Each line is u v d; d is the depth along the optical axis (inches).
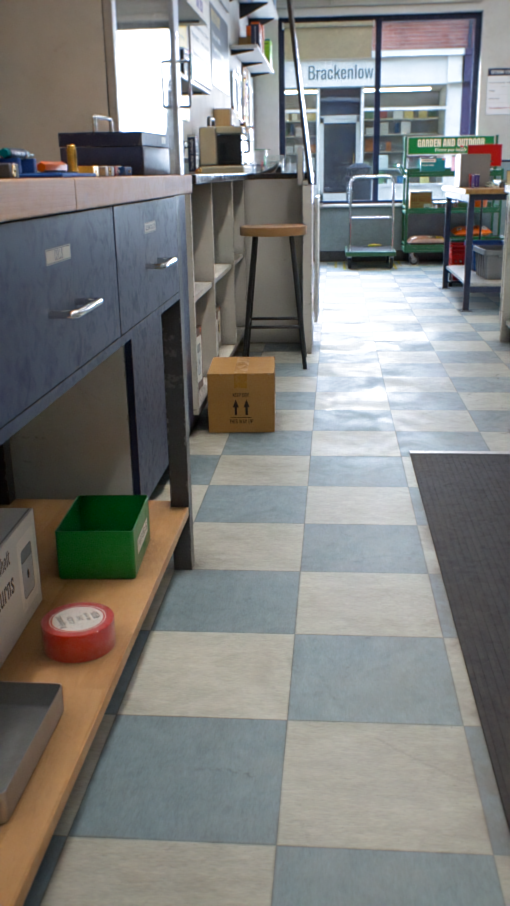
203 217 137.08
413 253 346.02
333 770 55.13
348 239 363.28
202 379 138.35
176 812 51.74
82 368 46.36
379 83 348.04
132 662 67.75
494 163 268.93
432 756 56.28
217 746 57.64
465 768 55.10
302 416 135.08
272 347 188.77
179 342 76.72
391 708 61.37
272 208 185.51
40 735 46.42
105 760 56.45
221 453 117.93
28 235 37.90
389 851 48.49
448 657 67.66
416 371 163.88
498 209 337.25
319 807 51.94
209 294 140.64
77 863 48.04
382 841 49.22
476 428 127.22
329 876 46.84
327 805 52.09
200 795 53.12
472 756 56.21
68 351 43.76
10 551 57.13
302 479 107.40
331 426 129.51
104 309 50.55
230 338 171.41
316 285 192.42
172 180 65.54
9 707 50.79
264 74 335.98
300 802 52.38
